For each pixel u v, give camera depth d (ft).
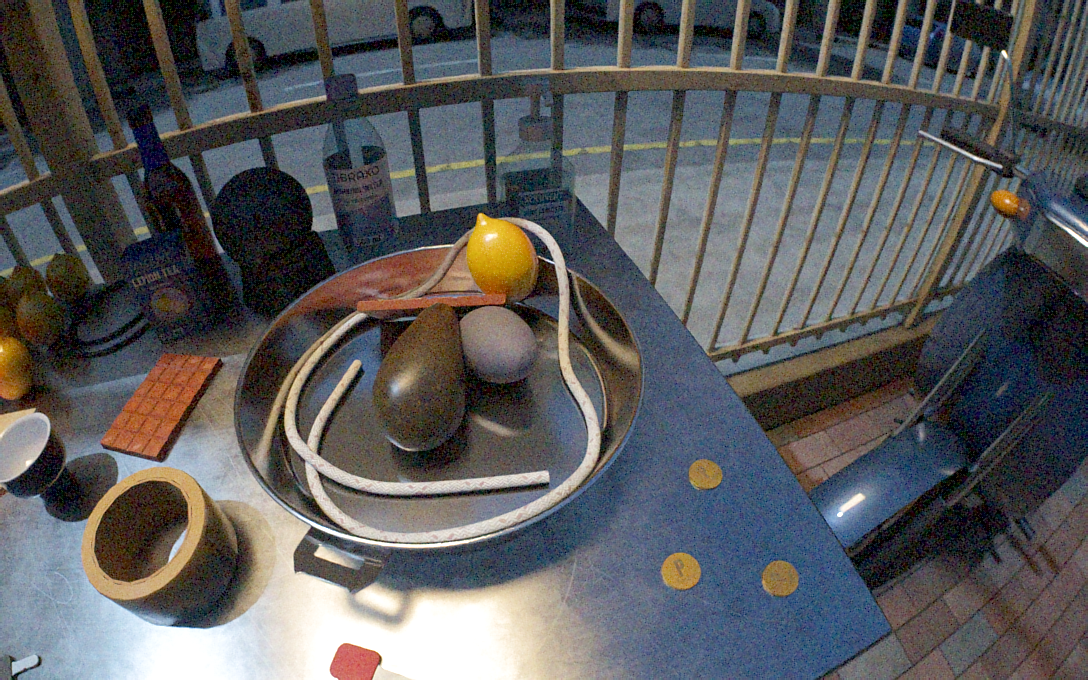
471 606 0.867
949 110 2.728
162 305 1.410
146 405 1.241
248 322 1.562
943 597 2.929
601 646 0.793
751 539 0.929
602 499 1.038
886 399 4.687
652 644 0.787
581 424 1.175
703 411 1.209
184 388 1.300
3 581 0.793
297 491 1.024
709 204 2.792
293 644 0.797
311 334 1.374
